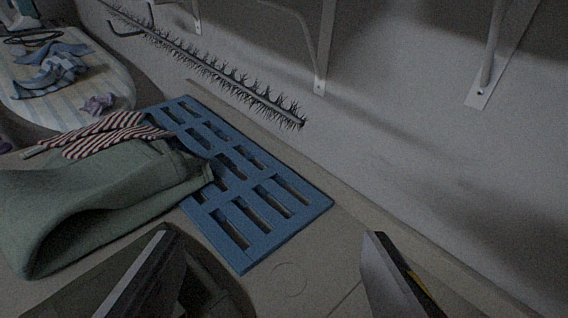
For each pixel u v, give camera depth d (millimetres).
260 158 685
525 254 389
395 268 96
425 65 382
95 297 399
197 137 754
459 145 393
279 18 533
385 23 397
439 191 443
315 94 547
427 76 386
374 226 553
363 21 418
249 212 583
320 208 579
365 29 421
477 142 375
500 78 329
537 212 358
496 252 418
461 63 351
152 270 93
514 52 310
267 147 712
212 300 429
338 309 450
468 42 337
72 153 662
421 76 391
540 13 284
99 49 1224
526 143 337
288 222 551
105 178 589
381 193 530
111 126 742
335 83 502
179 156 565
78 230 493
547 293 390
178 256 112
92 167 626
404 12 373
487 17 315
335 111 528
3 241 444
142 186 524
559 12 274
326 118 552
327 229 561
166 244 107
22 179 546
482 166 383
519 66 312
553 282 378
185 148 718
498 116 346
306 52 520
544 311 403
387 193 520
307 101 570
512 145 348
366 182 546
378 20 402
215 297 432
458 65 354
